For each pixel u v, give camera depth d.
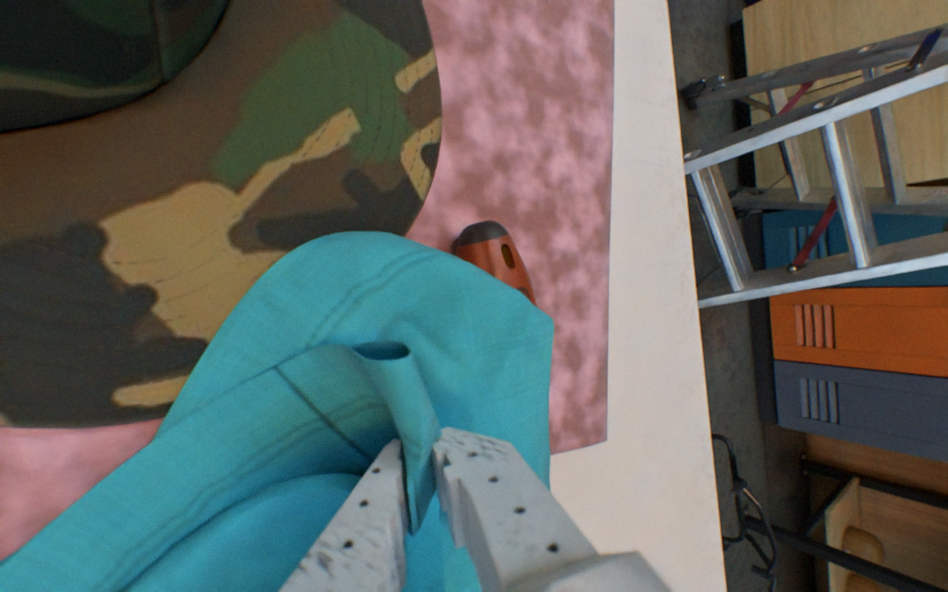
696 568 0.268
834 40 1.418
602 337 0.213
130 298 0.105
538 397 0.151
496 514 0.081
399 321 0.132
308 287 0.119
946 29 0.919
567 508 0.206
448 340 0.137
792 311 1.679
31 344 0.095
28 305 0.094
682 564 0.260
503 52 0.177
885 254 1.041
